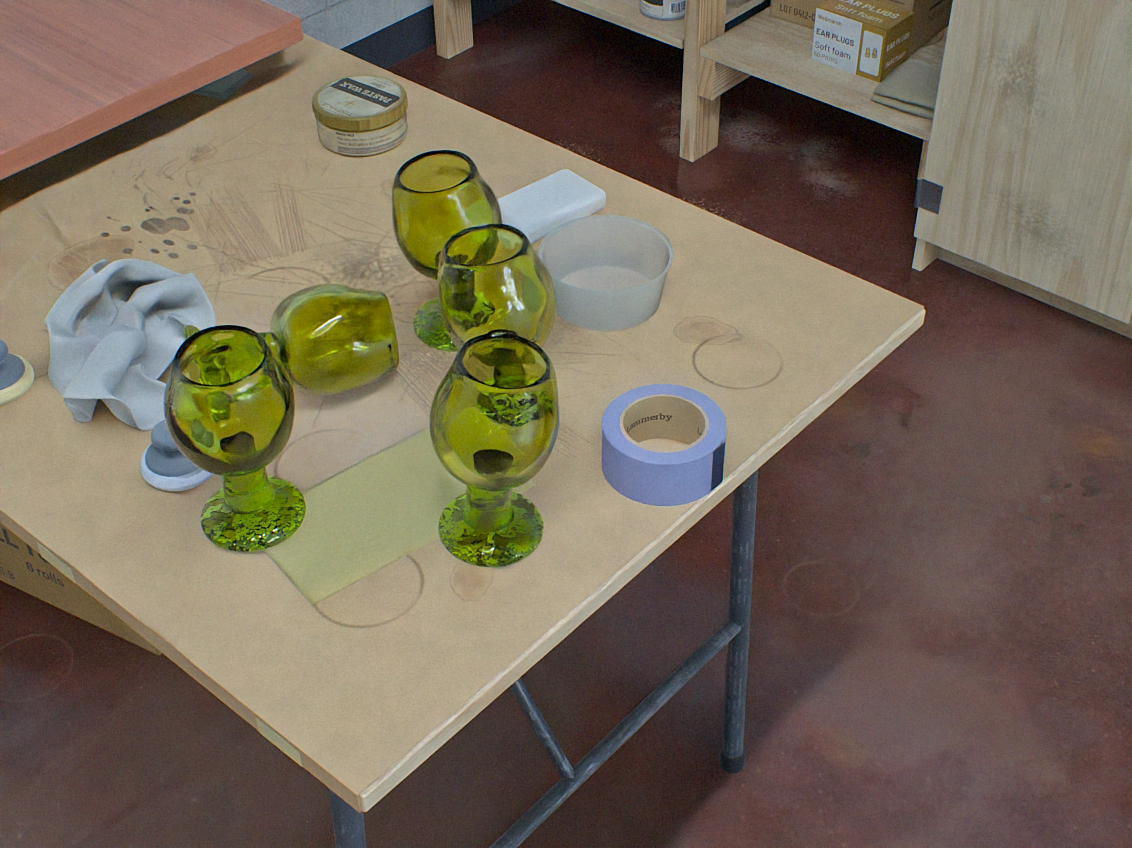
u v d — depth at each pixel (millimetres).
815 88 2905
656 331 1449
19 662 2188
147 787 2019
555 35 3677
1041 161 2577
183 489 1282
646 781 2015
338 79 1738
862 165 3198
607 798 1995
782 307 1475
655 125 3339
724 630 1807
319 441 1334
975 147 2651
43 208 1630
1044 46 2465
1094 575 2289
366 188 1652
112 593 1198
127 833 1965
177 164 1696
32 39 1754
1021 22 2471
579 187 1603
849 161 3212
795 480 2458
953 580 2285
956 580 2285
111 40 1750
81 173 1684
